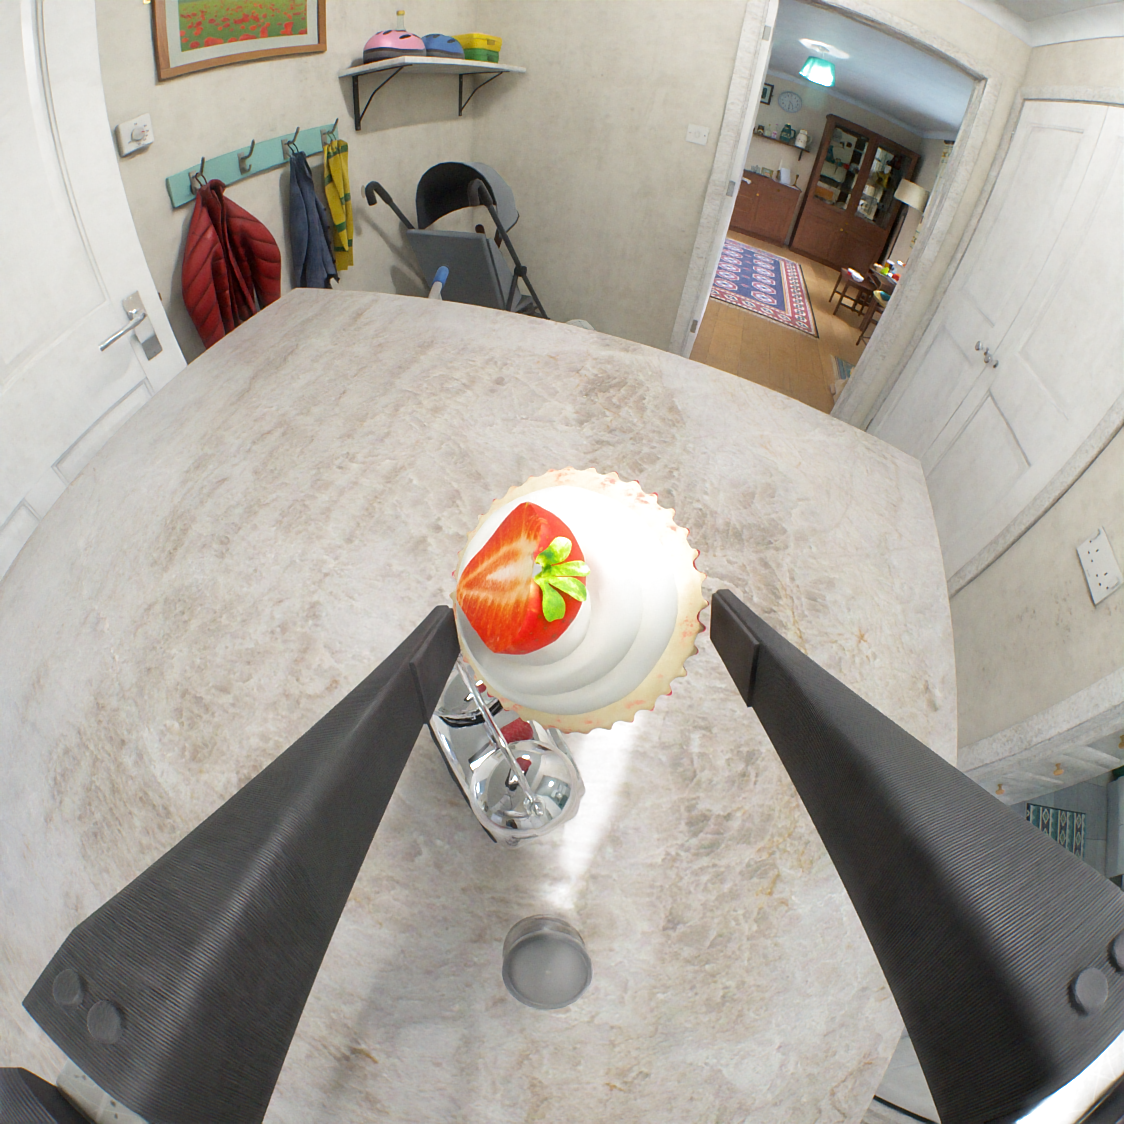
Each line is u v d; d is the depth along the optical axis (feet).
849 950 0.775
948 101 3.947
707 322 8.562
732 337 8.302
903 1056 1.535
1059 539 1.945
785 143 10.901
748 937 0.827
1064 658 1.677
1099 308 1.342
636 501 0.363
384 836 0.926
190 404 1.764
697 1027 0.685
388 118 3.254
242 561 1.302
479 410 1.773
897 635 1.346
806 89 8.865
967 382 3.447
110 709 0.941
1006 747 1.937
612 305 6.590
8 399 1.122
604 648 0.306
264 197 2.638
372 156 3.467
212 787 0.905
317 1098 0.453
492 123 4.480
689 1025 0.690
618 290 6.336
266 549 1.336
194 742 0.961
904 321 4.695
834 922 0.830
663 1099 0.554
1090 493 1.644
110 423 1.980
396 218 4.457
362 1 1.690
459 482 1.549
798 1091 0.519
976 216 2.877
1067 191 1.239
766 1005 0.708
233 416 1.708
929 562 1.556
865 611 1.392
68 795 0.738
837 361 8.482
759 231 13.945
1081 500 1.737
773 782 1.066
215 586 1.239
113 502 1.389
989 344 3.006
